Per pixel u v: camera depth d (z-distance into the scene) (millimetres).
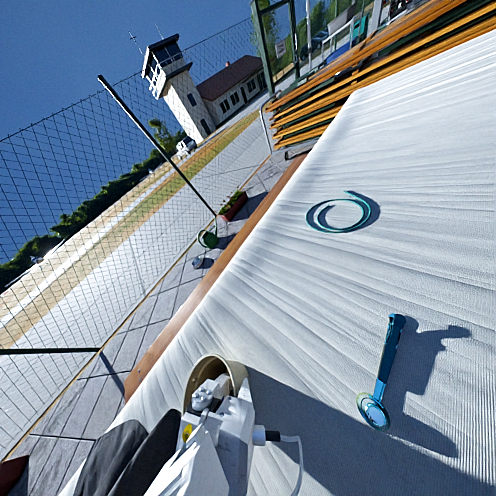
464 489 114
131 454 225
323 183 433
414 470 128
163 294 1717
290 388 198
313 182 457
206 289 786
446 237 215
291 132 1961
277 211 448
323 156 522
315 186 442
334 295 240
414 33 1001
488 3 850
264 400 203
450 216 229
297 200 439
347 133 543
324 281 261
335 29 2534
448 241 212
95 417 1132
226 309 324
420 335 171
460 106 357
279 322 256
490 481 112
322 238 318
